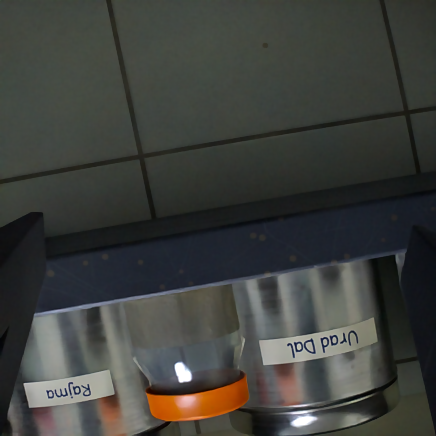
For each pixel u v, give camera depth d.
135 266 0.435
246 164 0.682
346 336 0.564
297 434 0.570
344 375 0.565
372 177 0.683
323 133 0.680
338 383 0.565
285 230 0.434
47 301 0.436
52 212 0.684
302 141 0.680
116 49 0.674
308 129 0.680
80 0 0.671
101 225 0.685
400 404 0.704
